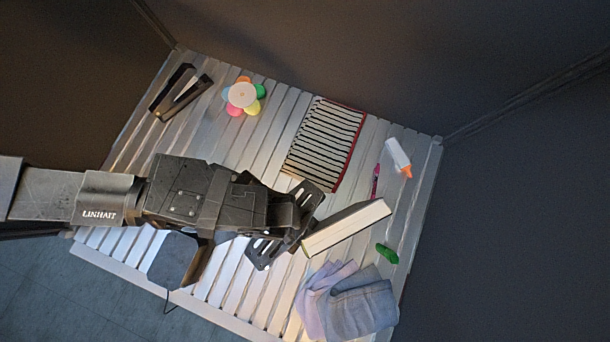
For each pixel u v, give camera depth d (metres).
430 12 0.284
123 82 0.541
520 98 0.345
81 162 0.518
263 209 0.216
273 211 0.258
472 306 0.303
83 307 1.245
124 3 0.481
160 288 0.500
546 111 0.307
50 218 0.163
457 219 0.405
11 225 0.439
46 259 1.305
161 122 0.587
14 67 0.367
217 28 0.490
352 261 0.493
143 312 1.234
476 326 0.286
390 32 0.333
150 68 0.594
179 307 1.237
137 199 0.176
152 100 0.602
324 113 0.572
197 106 0.596
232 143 0.576
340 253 0.508
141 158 0.566
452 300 0.342
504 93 0.357
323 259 0.506
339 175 0.536
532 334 0.222
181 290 0.496
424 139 0.566
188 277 0.471
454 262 0.370
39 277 1.283
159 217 0.195
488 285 0.291
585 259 0.204
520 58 0.294
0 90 0.362
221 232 0.513
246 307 0.486
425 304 0.401
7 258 1.309
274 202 0.271
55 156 0.466
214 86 0.609
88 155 0.527
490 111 0.400
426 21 0.297
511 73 0.320
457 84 0.377
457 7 0.266
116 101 0.542
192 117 0.589
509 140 0.354
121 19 0.487
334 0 0.320
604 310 0.180
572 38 0.251
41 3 0.369
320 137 0.558
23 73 0.379
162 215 0.180
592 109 0.249
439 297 0.373
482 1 0.251
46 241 1.328
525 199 0.287
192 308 0.490
